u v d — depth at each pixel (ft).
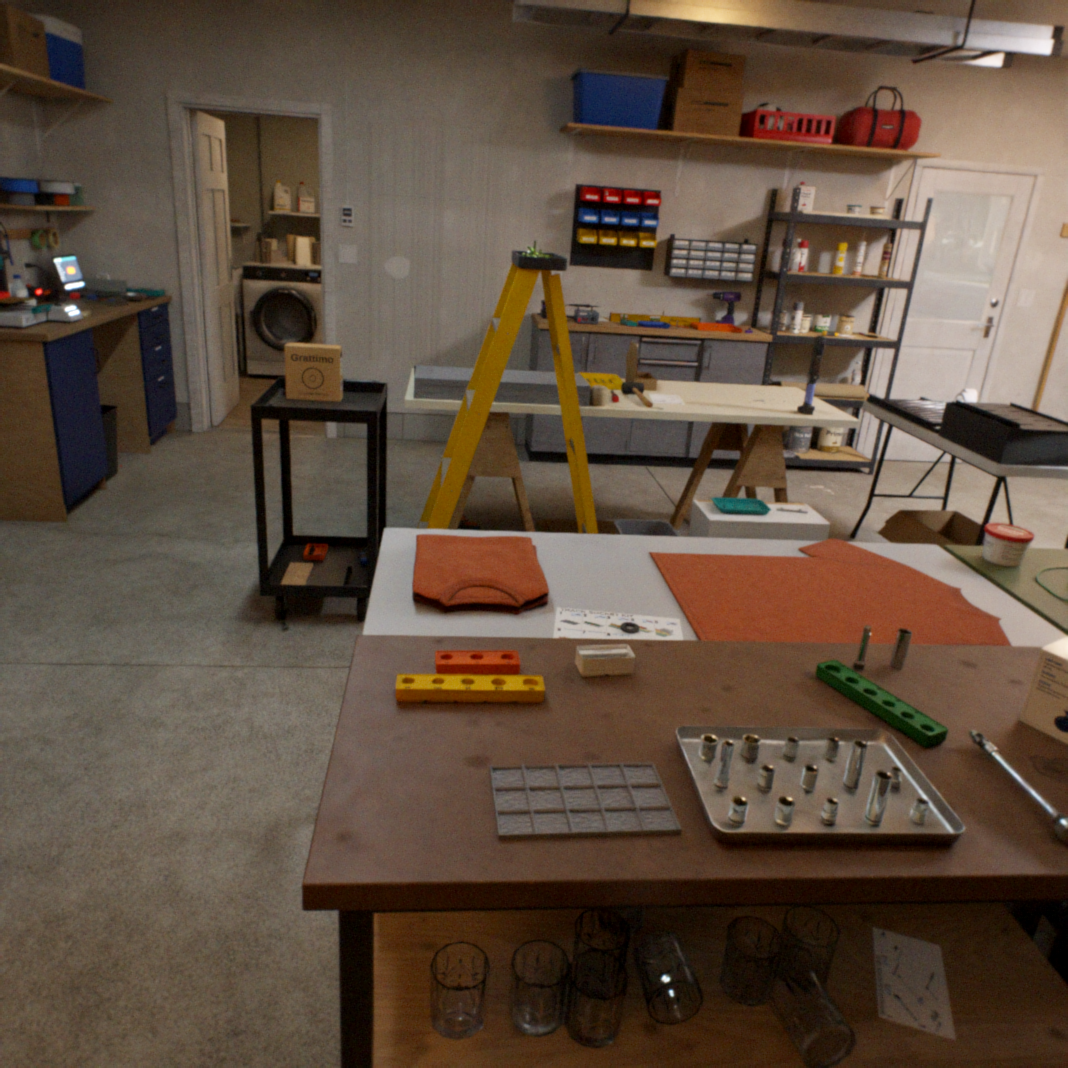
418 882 2.885
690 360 17.980
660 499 16.701
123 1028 5.506
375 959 4.472
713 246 18.617
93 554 12.419
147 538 13.115
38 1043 5.375
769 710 4.063
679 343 17.830
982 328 19.851
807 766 3.496
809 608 5.953
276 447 18.294
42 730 8.397
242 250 26.156
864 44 15.129
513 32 16.828
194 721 8.706
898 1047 4.201
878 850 3.191
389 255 18.088
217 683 9.403
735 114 16.664
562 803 3.309
